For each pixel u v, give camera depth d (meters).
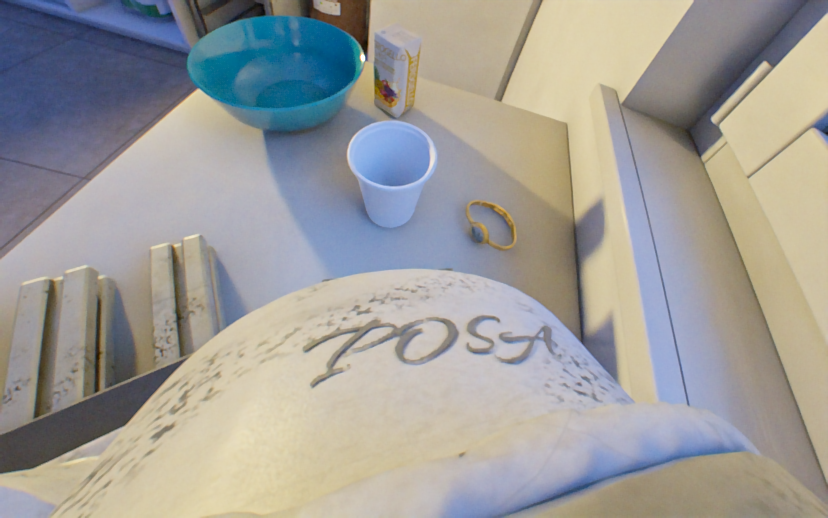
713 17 0.275
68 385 0.123
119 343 0.157
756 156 0.256
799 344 0.198
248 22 0.289
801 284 0.193
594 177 0.365
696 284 0.225
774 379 0.195
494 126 0.432
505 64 1.272
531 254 0.330
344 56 0.342
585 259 0.332
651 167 0.298
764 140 0.252
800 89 0.230
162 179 0.223
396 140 0.274
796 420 0.179
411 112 0.389
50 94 0.888
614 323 0.253
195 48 0.242
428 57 1.238
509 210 0.355
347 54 0.340
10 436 0.103
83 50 1.031
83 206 0.188
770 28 0.281
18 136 0.778
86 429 0.115
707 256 0.249
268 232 0.237
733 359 0.193
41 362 0.124
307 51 0.341
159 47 1.190
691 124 0.372
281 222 0.247
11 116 0.798
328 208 0.272
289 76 0.334
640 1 0.365
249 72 0.302
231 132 0.274
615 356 0.239
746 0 0.262
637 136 0.322
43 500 0.069
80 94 0.934
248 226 0.233
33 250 0.162
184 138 0.250
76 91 0.933
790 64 0.243
